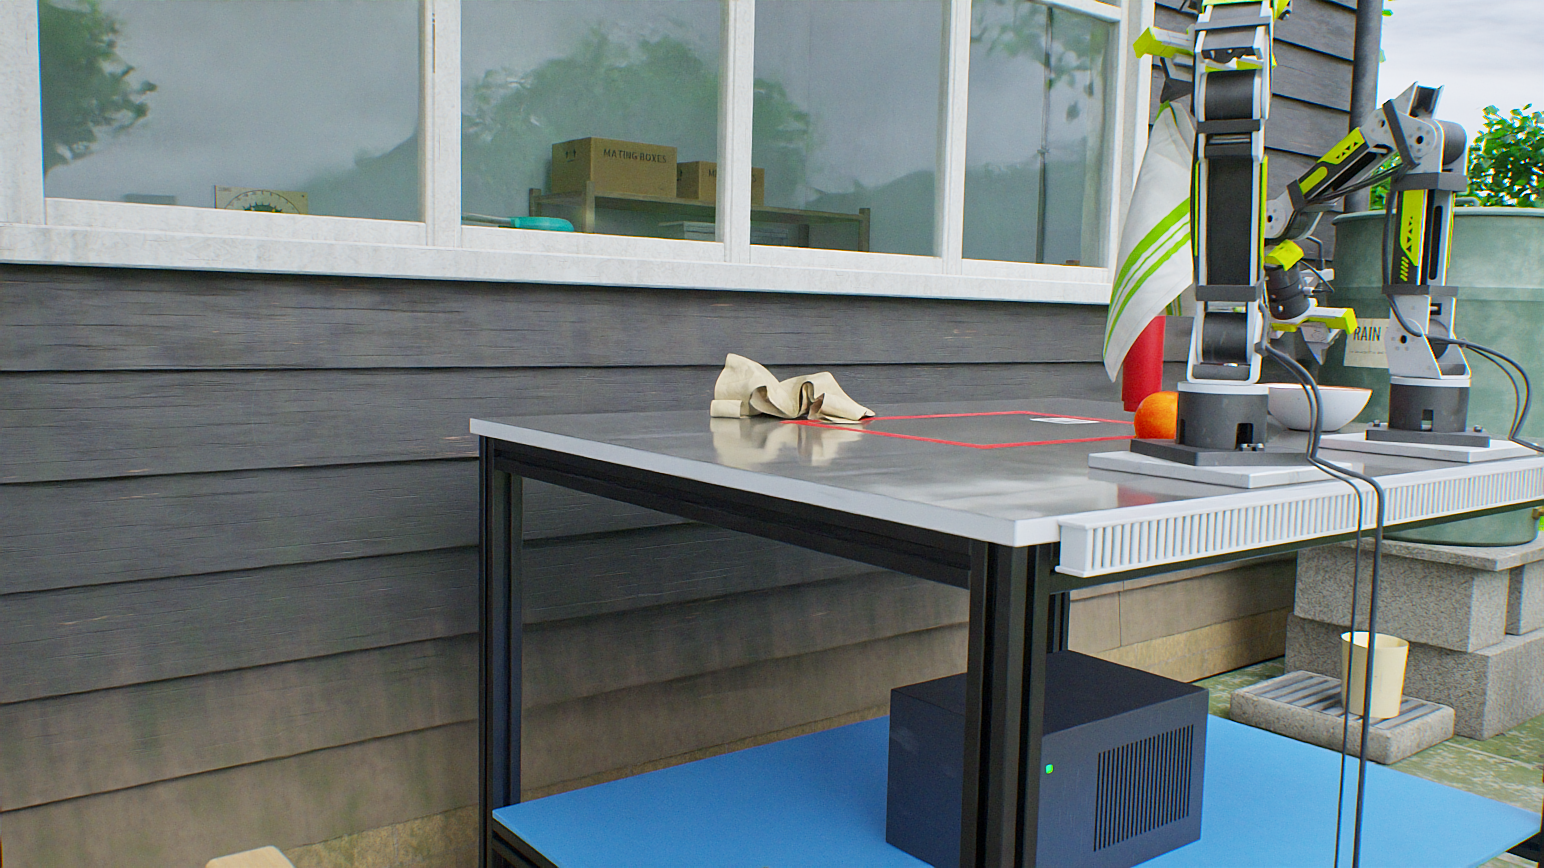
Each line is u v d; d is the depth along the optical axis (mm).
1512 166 7079
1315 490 1270
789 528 1270
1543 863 1901
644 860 1708
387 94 4436
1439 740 2976
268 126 4194
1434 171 1625
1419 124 1636
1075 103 4481
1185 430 1363
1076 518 1054
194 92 4042
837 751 2154
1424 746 2927
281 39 4195
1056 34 4534
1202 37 1246
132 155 3946
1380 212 3076
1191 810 1796
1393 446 1611
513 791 1889
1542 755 2902
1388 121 1671
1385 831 1864
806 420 1945
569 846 1748
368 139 4408
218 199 4101
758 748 2160
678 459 1410
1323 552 3256
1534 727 3123
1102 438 1754
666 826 1823
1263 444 1351
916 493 1161
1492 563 2903
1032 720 1067
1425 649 3098
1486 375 2961
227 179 4128
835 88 5477
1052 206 4580
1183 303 1622
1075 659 1938
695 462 1383
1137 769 1706
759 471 1298
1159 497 1171
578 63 4896
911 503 1113
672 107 5185
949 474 1309
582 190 4490
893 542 1164
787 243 5630
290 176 4253
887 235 5261
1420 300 1646
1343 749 1253
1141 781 1715
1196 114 1287
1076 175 4491
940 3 4971
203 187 4085
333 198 4350
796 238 5660
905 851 1751
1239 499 1192
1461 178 1641
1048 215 4596
